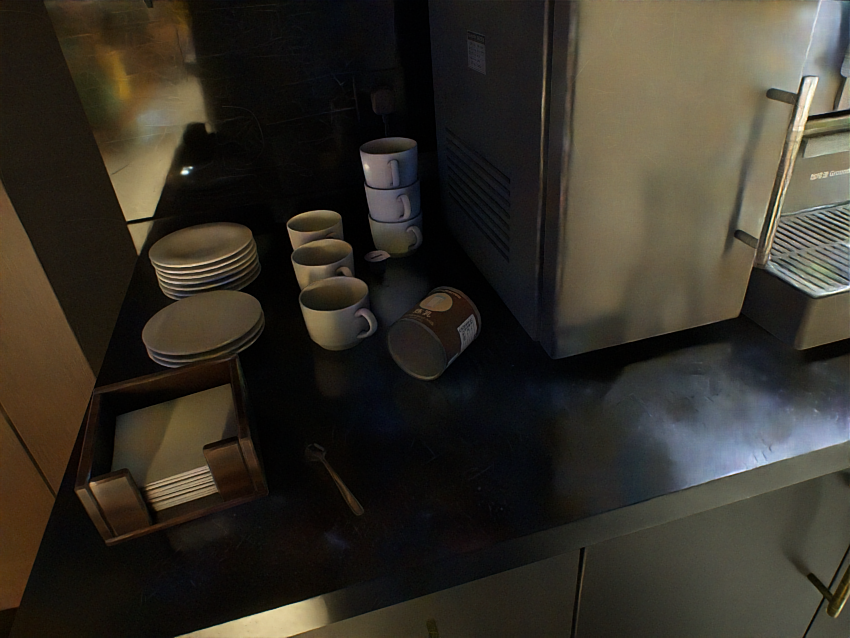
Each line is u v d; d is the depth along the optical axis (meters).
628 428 0.560
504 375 0.641
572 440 0.552
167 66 0.851
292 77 0.903
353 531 0.483
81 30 0.802
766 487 0.531
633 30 0.467
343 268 0.760
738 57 0.504
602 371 0.635
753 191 0.583
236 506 0.513
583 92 0.482
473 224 0.801
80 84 0.833
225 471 0.489
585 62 0.470
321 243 0.827
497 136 0.648
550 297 0.597
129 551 0.481
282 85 0.904
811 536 0.648
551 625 0.593
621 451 0.536
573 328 0.612
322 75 0.913
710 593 0.652
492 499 0.500
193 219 0.964
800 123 0.504
